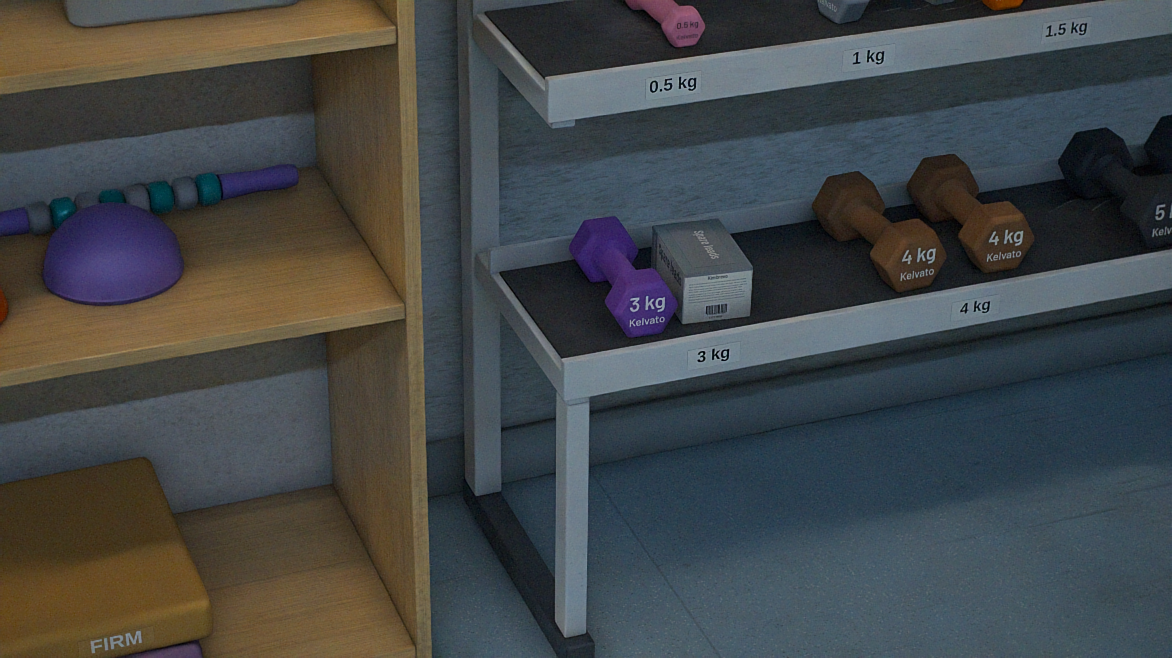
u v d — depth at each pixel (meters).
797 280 2.905
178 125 2.814
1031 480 3.307
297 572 2.962
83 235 2.574
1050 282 2.903
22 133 2.745
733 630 2.980
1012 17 2.760
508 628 2.977
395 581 2.877
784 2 2.830
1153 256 2.948
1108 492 3.282
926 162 3.039
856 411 3.460
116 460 3.007
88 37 2.382
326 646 2.824
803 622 2.997
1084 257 2.973
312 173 2.887
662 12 2.712
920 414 3.465
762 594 3.051
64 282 2.573
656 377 2.745
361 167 2.678
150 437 3.009
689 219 2.991
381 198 2.611
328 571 2.965
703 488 3.277
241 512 3.082
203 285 2.620
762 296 2.866
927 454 3.365
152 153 2.819
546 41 2.706
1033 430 3.429
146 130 2.802
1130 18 2.826
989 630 2.988
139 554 2.793
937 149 3.296
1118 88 3.365
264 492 3.116
